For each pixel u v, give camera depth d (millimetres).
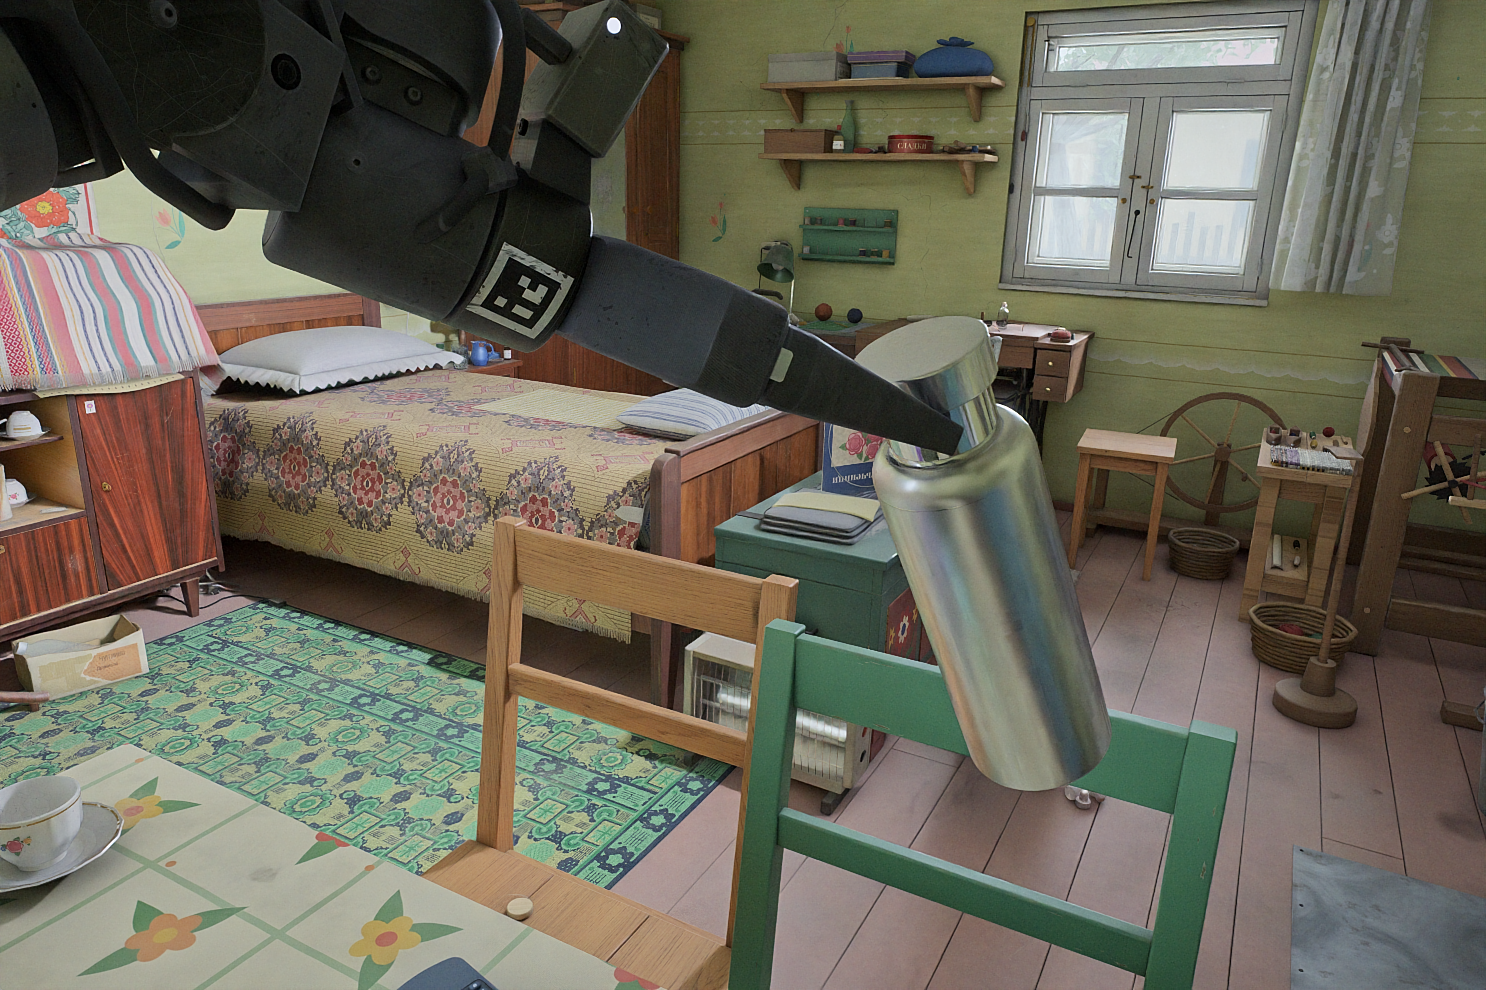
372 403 3139
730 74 4442
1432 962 1710
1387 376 3018
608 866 1894
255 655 2702
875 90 4130
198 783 843
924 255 4218
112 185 3023
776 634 914
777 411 2740
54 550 2530
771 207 4502
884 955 1697
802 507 2300
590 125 302
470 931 684
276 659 2683
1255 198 3617
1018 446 411
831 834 910
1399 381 2721
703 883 1862
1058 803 2140
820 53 4028
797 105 4267
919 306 4282
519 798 2099
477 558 2613
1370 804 2165
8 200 205
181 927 680
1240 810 2133
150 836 774
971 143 4016
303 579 3243
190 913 693
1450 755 2371
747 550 2289
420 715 2418
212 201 262
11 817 738
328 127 265
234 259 3409
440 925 688
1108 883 1892
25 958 650
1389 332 3491
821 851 920
